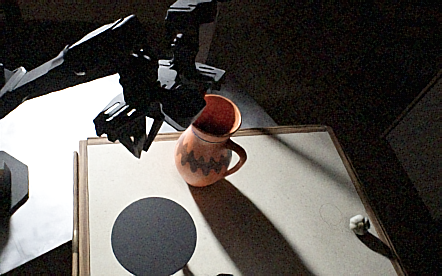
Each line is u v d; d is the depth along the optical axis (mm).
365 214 985
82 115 1135
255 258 851
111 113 525
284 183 993
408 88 2311
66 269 1460
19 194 938
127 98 541
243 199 939
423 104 1924
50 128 1084
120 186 894
